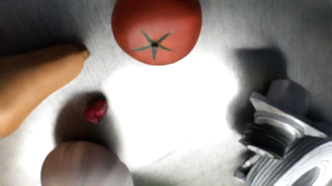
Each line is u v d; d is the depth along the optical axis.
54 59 0.163
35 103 0.166
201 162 0.291
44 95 0.169
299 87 0.209
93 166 0.192
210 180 0.315
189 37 0.150
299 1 0.206
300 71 0.250
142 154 0.266
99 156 0.200
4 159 0.237
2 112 0.144
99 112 0.211
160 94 0.231
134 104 0.231
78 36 0.188
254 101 0.209
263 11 0.206
